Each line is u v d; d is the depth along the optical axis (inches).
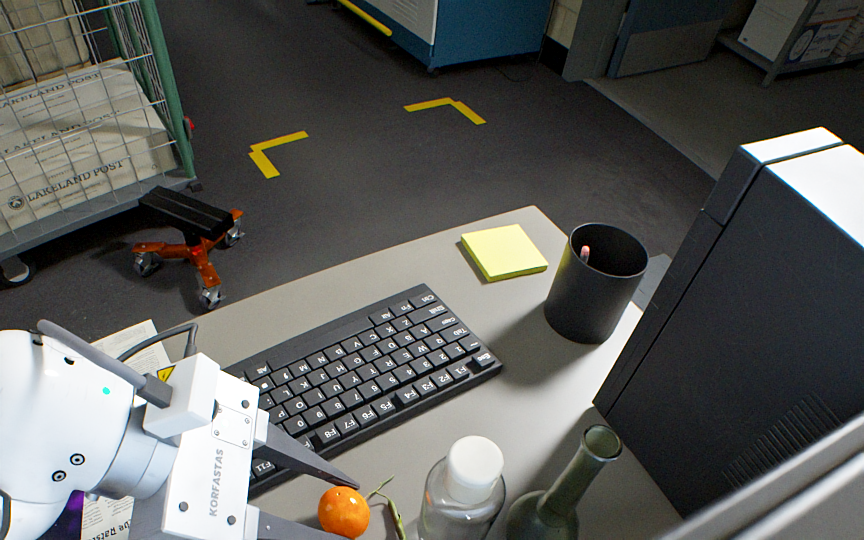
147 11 42.75
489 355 21.24
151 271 63.32
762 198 11.29
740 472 15.78
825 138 11.70
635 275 19.37
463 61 82.51
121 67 63.79
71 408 10.61
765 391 13.75
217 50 90.92
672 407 17.37
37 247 66.07
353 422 19.75
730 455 15.91
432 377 20.71
